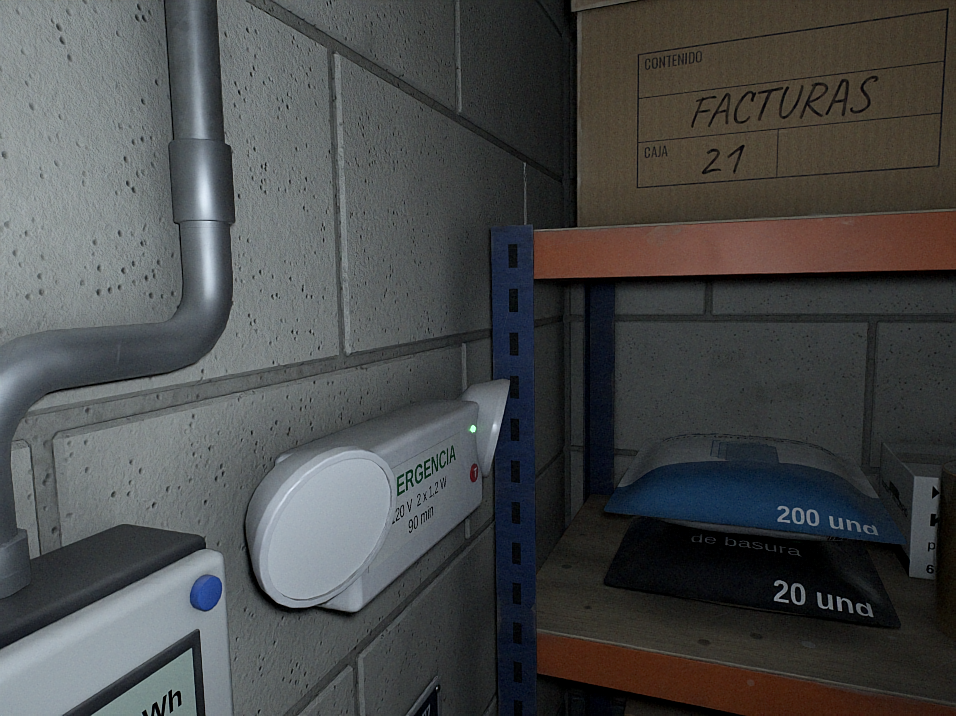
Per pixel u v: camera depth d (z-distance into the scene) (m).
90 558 0.231
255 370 0.346
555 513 0.953
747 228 0.497
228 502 0.329
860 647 0.559
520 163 0.758
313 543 0.310
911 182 0.498
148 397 0.287
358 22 0.431
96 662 0.196
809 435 0.879
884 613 0.544
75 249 0.249
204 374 0.312
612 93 0.574
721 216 0.551
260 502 0.296
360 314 0.440
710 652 0.555
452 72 0.574
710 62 0.541
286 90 0.363
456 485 0.466
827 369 0.862
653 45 0.557
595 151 0.585
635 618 0.614
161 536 0.251
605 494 0.982
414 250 0.512
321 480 0.301
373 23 0.448
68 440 0.249
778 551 0.610
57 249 0.243
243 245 0.335
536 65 0.810
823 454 0.692
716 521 0.567
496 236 0.567
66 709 0.187
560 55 0.918
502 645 0.608
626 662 0.569
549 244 0.553
